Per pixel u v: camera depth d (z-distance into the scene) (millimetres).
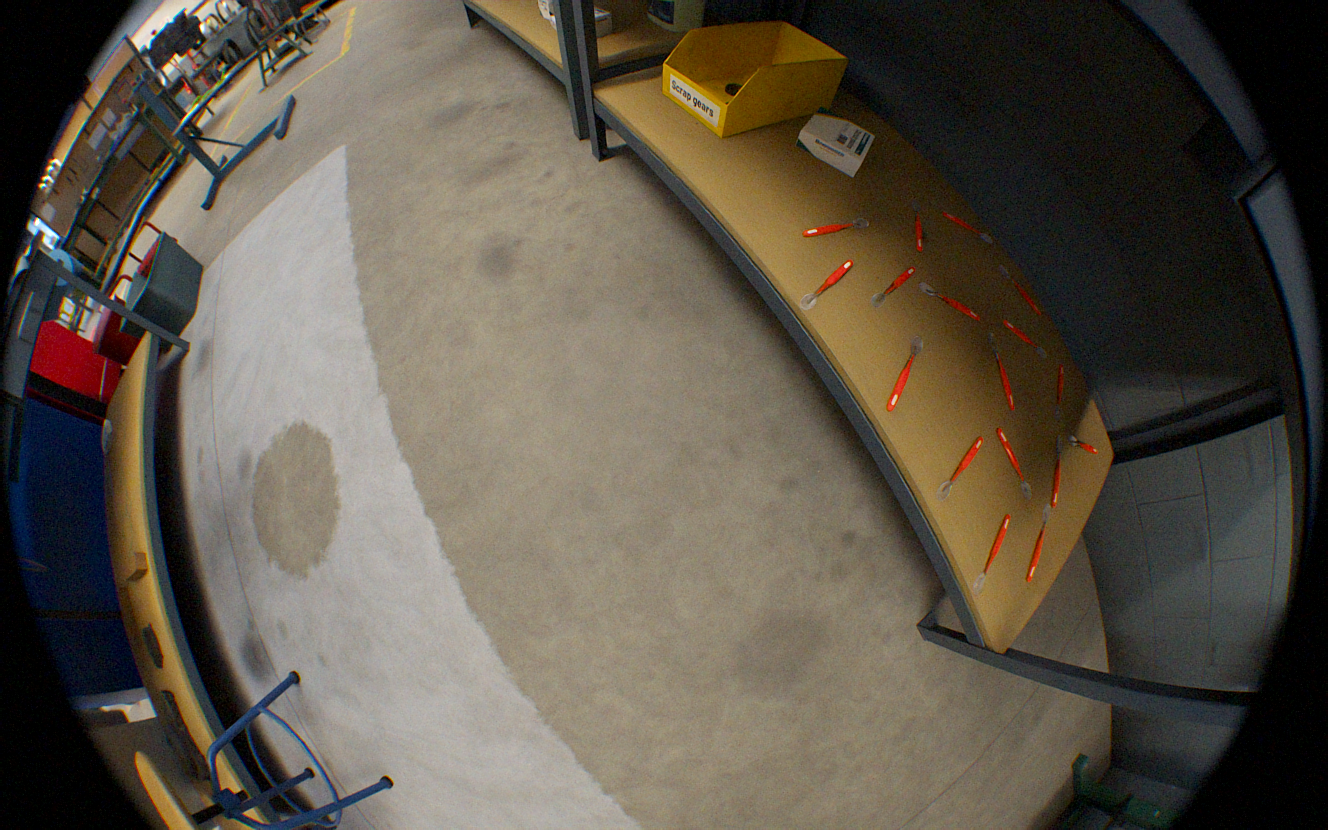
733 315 770
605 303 769
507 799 485
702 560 644
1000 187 555
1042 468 478
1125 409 452
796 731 552
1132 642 423
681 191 631
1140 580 427
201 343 727
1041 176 446
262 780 348
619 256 801
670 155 611
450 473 669
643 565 640
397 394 705
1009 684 549
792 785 513
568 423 702
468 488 663
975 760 490
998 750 490
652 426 705
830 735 547
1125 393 444
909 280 559
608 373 729
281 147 1005
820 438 708
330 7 2188
